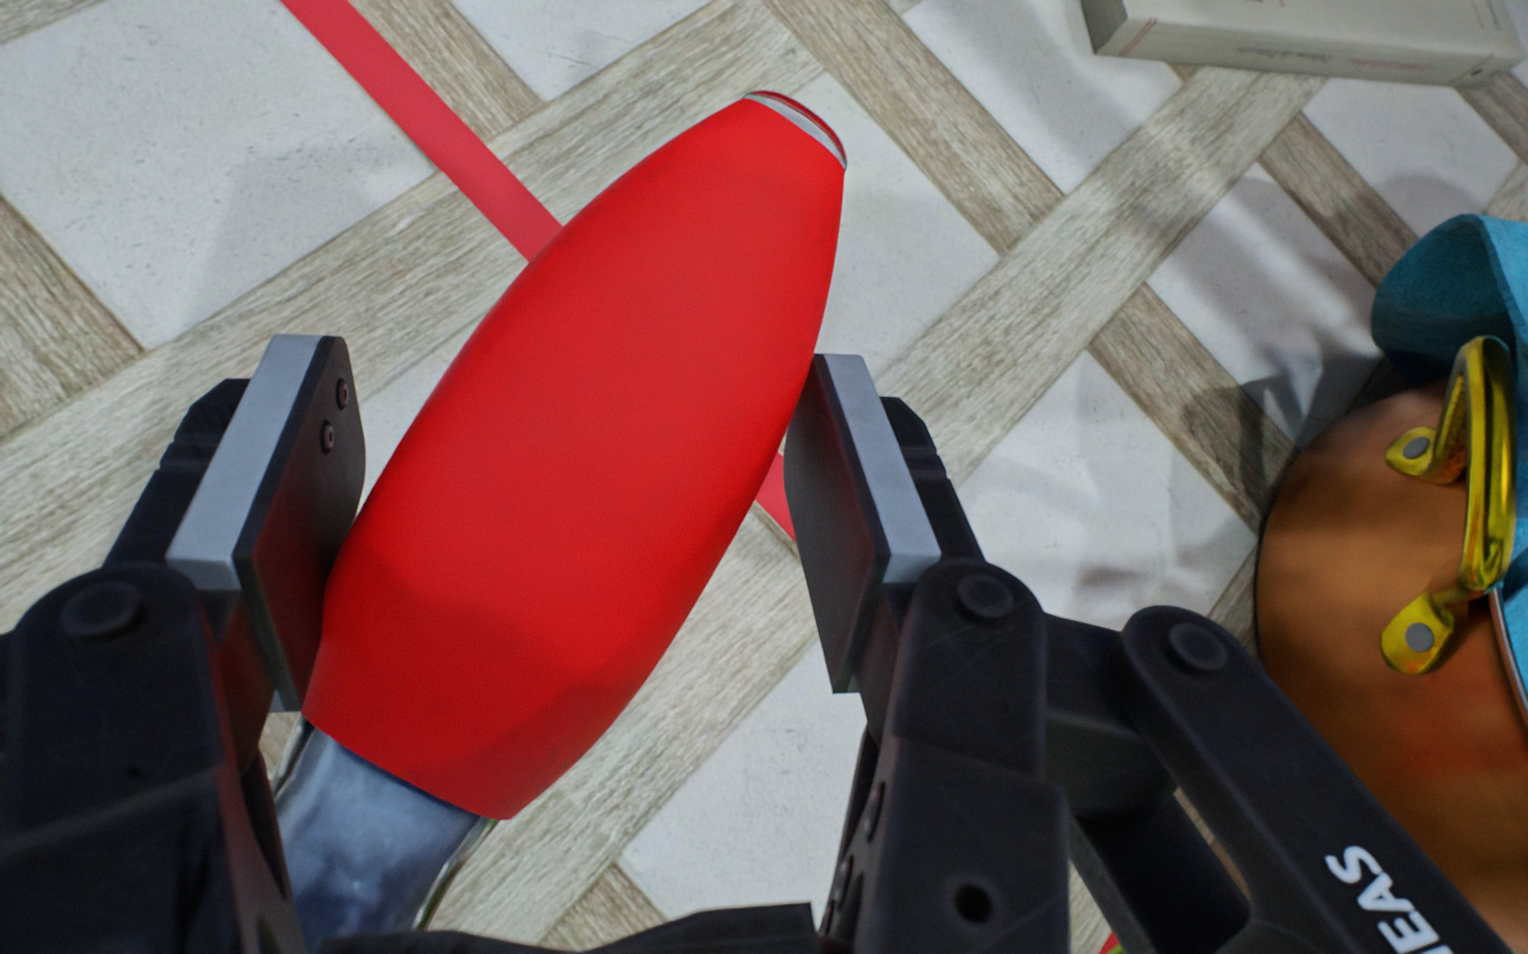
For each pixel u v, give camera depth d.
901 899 0.054
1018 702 0.073
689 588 0.101
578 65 0.255
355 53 0.236
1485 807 0.209
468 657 0.095
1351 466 0.257
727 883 0.208
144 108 0.217
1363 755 0.234
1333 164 0.337
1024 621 0.079
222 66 0.225
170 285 0.208
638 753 0.210
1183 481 0.277
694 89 0.264
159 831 0.051
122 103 0.216
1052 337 0.277
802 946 0.058
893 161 0.277
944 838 0.057
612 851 0.203
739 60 0.271
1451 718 0.211
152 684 0.063
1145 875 0.084
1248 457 0.287
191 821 0.052
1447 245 0.240
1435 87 0.367
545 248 0.100
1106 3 0.308
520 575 0.095
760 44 0.275
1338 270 0.322
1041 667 0.076
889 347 0.259
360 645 0.094
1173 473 0.276
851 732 0.226
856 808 0.085
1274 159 0.328
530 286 0.098
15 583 0.184
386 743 0.096
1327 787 0.070
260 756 0.082
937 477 0.102
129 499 0.194
